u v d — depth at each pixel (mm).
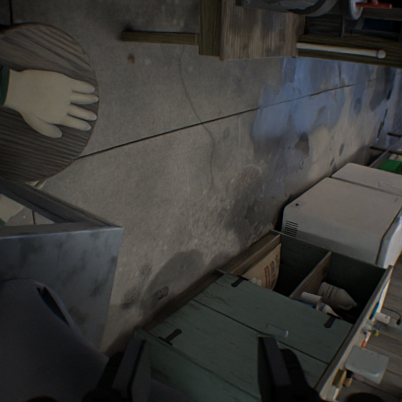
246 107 2284
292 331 1973
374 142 5152
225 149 2225
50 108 769
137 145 1668
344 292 2674
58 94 776
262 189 2740
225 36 1181
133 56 1513
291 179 3113
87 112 842
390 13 1868
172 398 418
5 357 487
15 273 596
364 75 4022
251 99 2305
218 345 1876
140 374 140
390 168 4468
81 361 487
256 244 2865
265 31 1353
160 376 1996
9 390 462
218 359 1792
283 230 3099
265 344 150
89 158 1483
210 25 1209
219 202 2327
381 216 2932
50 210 852
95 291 752
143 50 1545
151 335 1942
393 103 5577
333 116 3534
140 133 1663
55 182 1388
